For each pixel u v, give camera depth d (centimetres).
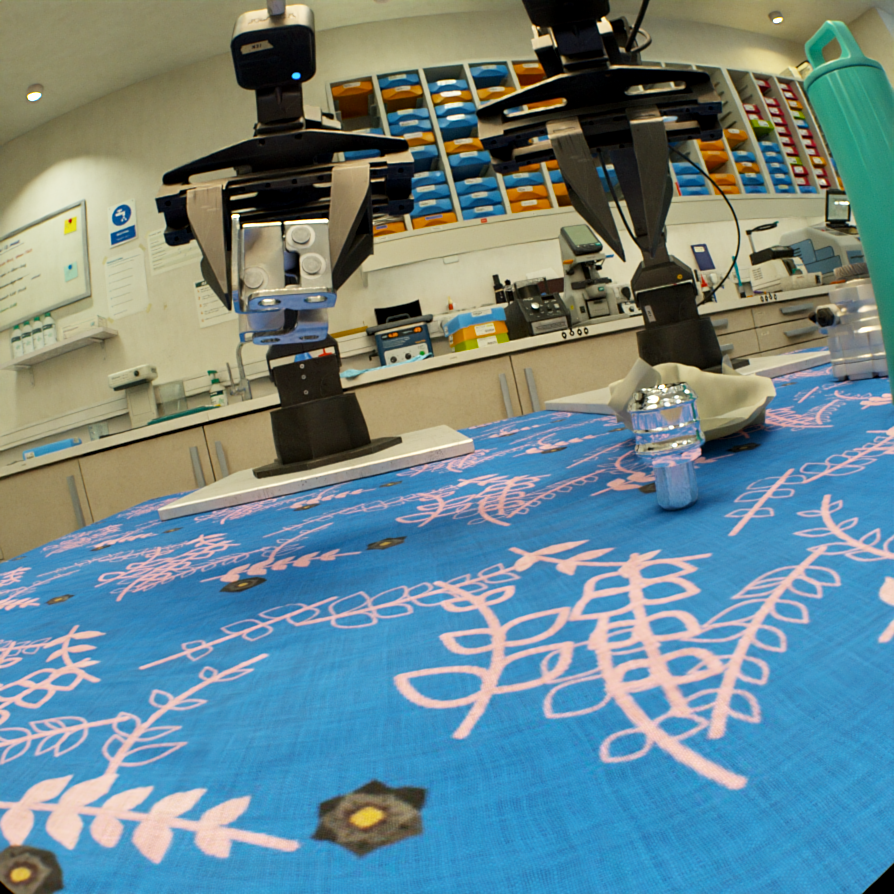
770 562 15.7
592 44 27.7
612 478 34.4
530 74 218.7
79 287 220.4
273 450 177.2
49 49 159.6
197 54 217.0
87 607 27.5
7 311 215.4
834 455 24.6
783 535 17.4
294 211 31.5
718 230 255.0
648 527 23.2
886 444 22.9
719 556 17.7
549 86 29.4
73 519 169.3
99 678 17.1
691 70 26.7
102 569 38.3
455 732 11.7
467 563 24.7
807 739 7.4
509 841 7.6
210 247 25.1
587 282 206.8
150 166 223.1
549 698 12.3
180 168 29.2
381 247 209.9
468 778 9.8
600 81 28.6
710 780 7.6
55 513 168.3
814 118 247.9
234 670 17.2
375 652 17.2
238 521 50.3
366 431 79.9
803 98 232.2
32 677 17.1
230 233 29.4
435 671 15.1
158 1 164.9
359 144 30.9
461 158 212.8
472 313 196.5
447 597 20.9
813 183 235.7
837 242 207.9
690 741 9.0
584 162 27.9
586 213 30.2
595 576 19.4
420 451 63.0
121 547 47.5
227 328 230.6
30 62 160.5
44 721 13.3
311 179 29.8
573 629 15.7
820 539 15.8
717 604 14.4
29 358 204.7
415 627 18.6
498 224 214.6
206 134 225.7
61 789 9.5
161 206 28.7
